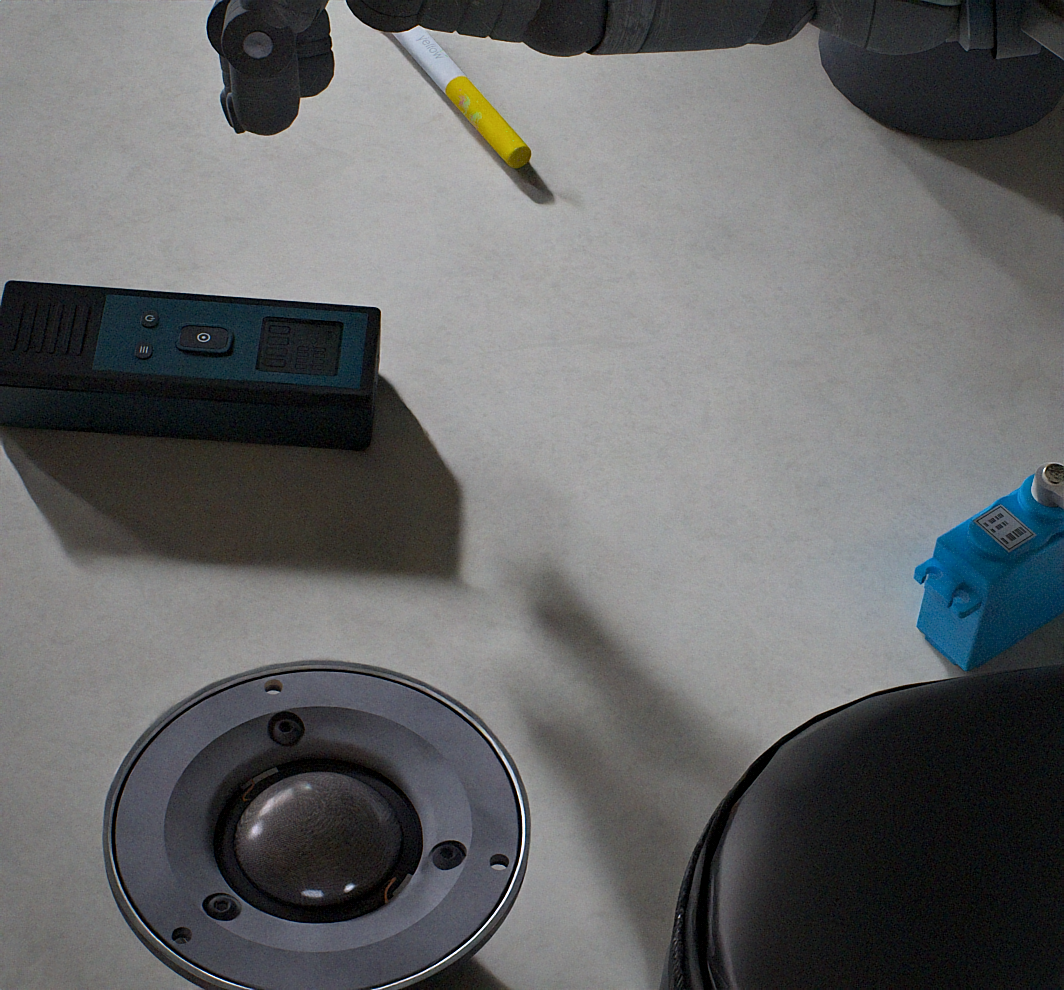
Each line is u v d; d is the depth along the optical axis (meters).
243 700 0.711
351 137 0.914
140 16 0.940
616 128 0.931
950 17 0.787
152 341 0.816
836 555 0.824
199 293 0.862
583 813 0.756
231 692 0.712
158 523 0.803
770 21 0.770
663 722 0.778
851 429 0.856
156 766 0.695
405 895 0.682
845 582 0.818
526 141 0.922
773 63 0.961
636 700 0.782
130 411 0.813
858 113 0.949
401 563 0.804
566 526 0.819
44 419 0.815
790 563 0.820
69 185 0.885
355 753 0.709
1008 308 0.898
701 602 0.807
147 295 0.827
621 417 0.849
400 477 0.824
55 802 0.739
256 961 0.663
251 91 0.773
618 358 0.864
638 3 0.749
